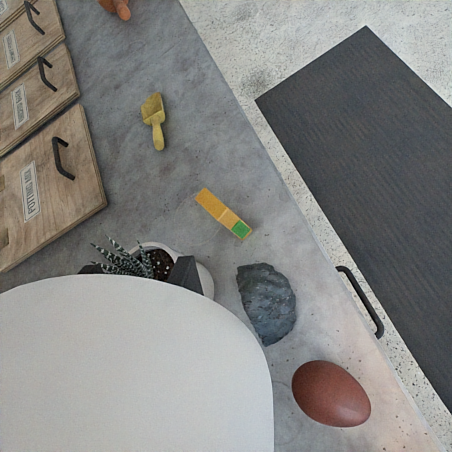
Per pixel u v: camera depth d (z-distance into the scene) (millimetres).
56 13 903
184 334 55
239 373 55
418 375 1088
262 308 405
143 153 625
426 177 1261
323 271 425
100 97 735
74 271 602
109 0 788
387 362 366
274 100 1664
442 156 1261
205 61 634
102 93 737
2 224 703
